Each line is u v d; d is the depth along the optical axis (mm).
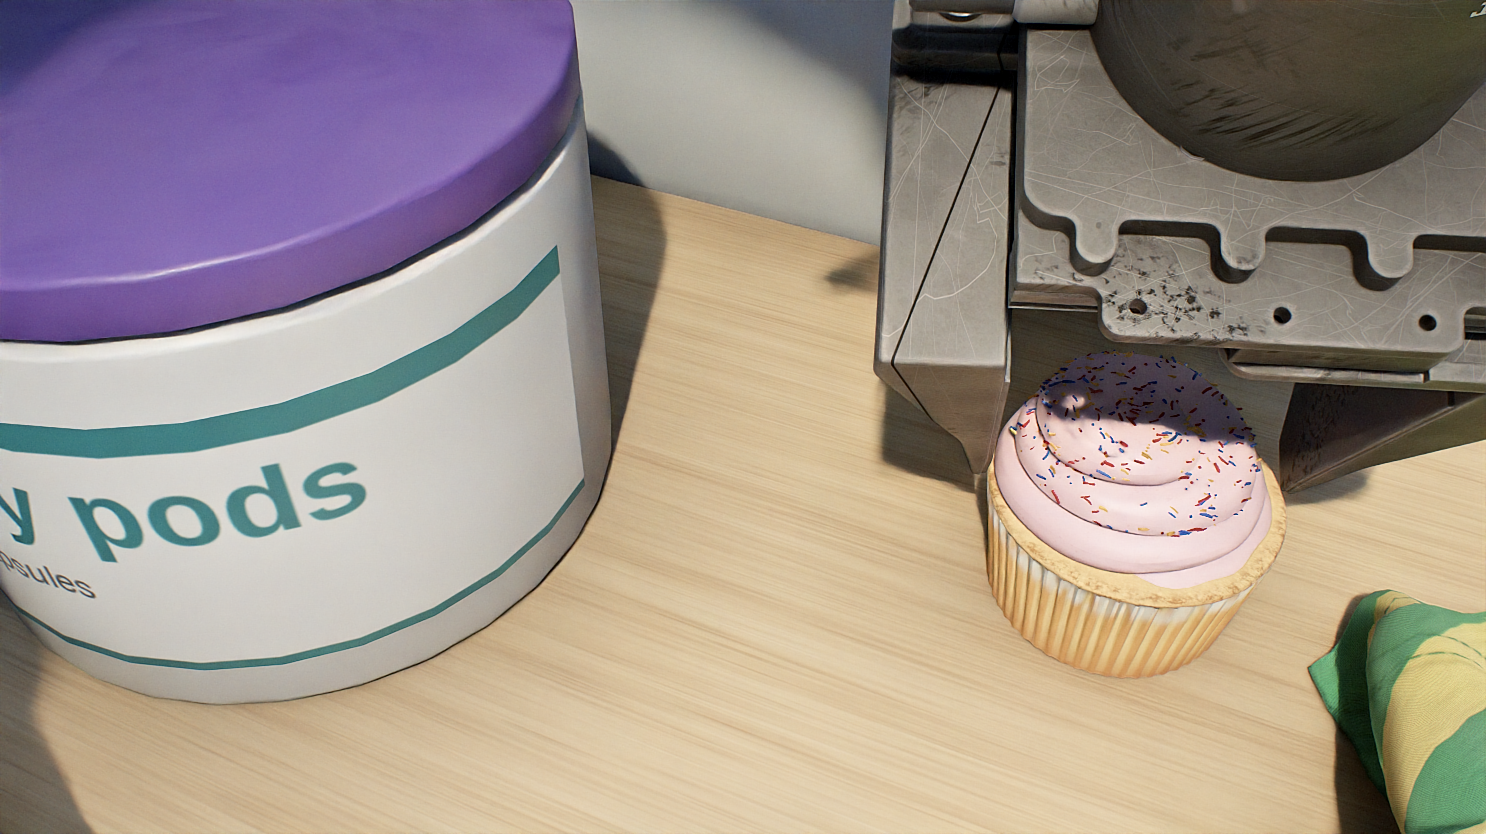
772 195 389
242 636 236
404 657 256
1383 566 283
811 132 368
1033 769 244
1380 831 234
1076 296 178
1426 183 168
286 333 194
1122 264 174
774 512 294
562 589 277
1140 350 339
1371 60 139
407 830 233
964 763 245
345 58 228
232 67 226
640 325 346
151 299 182
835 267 366
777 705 255
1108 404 242
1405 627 233
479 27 237
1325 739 249
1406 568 282
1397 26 132
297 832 233
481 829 234
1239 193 170
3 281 178
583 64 386
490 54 229
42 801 237
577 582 278
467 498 240
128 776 241
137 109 214
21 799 237
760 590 277
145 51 230
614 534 289
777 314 350
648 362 334
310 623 238
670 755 246
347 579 233
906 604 274
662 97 382
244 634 235
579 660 263
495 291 220
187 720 251
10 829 232
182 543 216
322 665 247
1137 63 166
